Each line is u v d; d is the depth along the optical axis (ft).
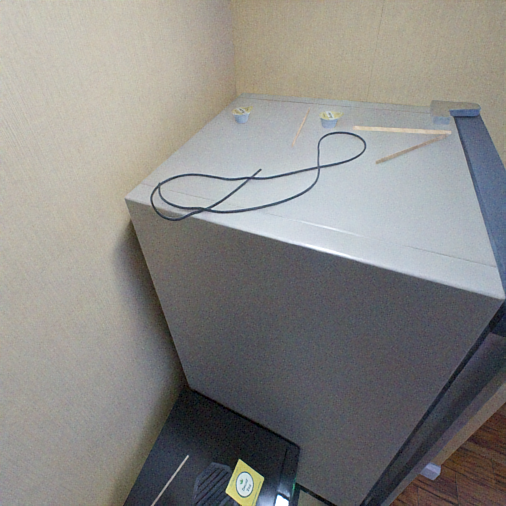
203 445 2.210
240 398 2.210
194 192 1.427
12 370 1.283
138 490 2.045
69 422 1.637
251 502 1.944
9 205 1.154
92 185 1.496
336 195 1.325
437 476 5.017
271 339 1.570
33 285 1.303
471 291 0.918
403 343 1.167
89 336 1.660
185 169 1.599
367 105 2.080
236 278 1.407
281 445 2.174
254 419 2.324
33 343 1.352
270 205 1.290
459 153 1.512
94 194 1.518
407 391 1.319
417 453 1.663
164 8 1.744
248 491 1.983
